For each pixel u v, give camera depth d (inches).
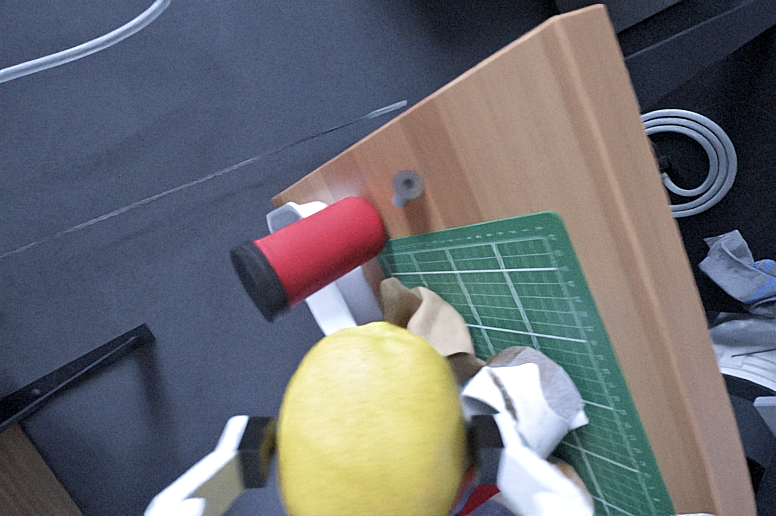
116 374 18.90
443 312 12.53
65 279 18.15
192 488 4.48
